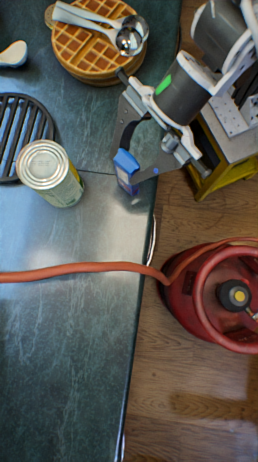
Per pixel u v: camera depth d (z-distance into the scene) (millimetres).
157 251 1235
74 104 477
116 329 405
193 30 237
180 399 1120
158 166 316
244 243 1238
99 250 428
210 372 1138
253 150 817
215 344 1158
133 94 305
